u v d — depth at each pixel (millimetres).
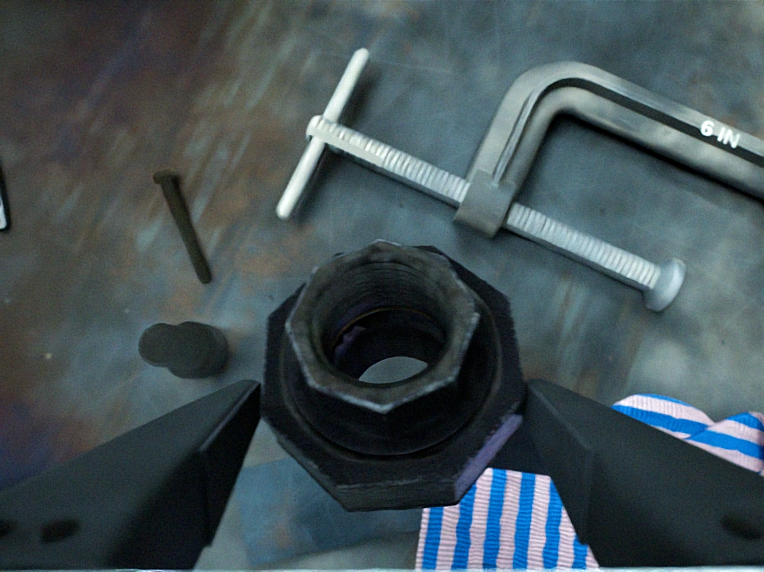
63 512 80
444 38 363
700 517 79
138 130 350
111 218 343
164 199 345
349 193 348
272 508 319
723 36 368
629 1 370
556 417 127
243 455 135
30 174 345
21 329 333
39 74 354
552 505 323
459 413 141
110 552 74
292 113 354
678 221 351
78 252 340
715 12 371
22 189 344
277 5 364
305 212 346
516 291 343
